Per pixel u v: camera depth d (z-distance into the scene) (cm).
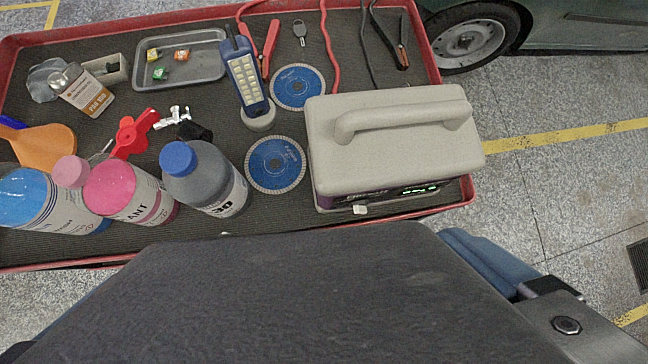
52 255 45.1
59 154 48.8
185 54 60.6
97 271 115.2
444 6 116.4
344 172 37.1
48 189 34.5
